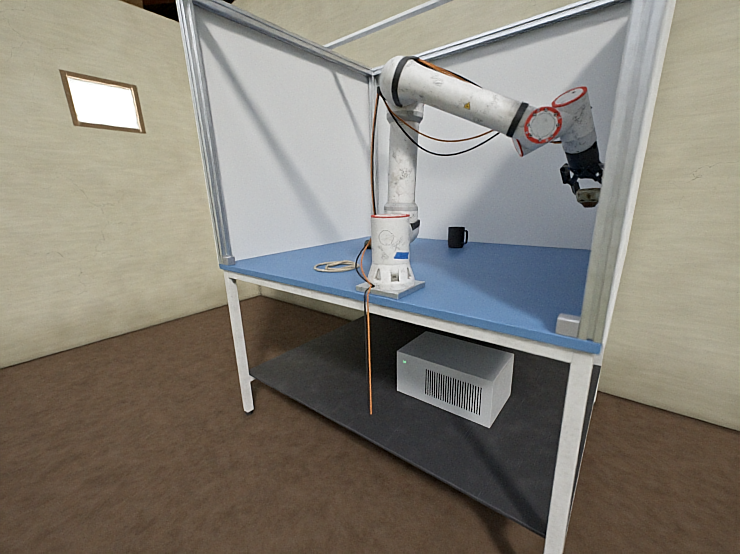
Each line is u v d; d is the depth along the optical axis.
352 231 2.201
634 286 1.633
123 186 2.640
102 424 1.678
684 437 1.494
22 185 2.221
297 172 1.780
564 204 1.636
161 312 2.988
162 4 3.693
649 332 1.638
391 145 1.029
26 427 1.677
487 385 1.204
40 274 2.348
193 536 1.112
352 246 1.910
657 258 1.557
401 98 0.897
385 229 0.937
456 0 1.838
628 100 0.545
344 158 2.044
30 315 2.340
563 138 0.902
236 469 1.374
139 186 2.722
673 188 1.471
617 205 0.576
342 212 2.099
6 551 1.093
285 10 2.606
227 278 1.511
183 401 1.843
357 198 2.192
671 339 1.593
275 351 2.400
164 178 2.854
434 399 1.369
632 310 1.660
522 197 1.744
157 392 1.936
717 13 1.293
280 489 1.275
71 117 2.357
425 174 2.053
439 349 1.440
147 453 1.477
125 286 2.747
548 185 1.659
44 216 2.321
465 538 1.080
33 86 2.199
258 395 1.876
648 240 1.562
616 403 1.733
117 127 2.560
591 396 1.417
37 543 1.113
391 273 0.967
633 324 1.670
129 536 1.121
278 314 3.149
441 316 0.844
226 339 2.627
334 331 2.150
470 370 1.265
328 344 1.966
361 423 1.283
